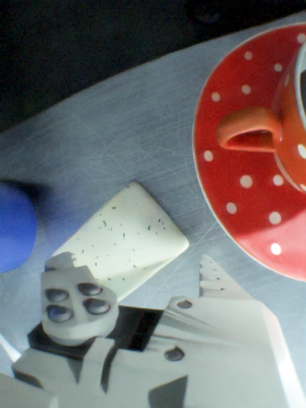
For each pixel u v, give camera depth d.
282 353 0.052
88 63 1.165
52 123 0.178
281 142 0.096
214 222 0.155
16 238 0.146
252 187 0.140
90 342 0.059
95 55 1.159
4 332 0.183
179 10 1.083
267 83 0.139
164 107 0.163
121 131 0.168
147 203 0.153
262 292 0.147
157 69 0.164
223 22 0.986
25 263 0.180
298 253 0.130
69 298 0.068
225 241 0.153
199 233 0.156
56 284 0.076
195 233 0.157
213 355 0.050
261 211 0.138
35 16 1.250
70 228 0.173
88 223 0.161
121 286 0.155
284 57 0.135
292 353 0.142
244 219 0.137
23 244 0.154
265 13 1.003
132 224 0.154
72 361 0.054
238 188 0.140
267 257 0.129
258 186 0.140
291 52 0.134
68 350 0.057
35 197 0.179
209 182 0.136
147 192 0.157
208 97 0.137
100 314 0.061
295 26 0.126
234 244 0.152
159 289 0.160
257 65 0.138
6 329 0.183
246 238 0.132
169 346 0.054
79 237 0.162
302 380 0.140
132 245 0.154
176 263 0.158
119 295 0.155
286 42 0.132
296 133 0.080
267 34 0.130
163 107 0.163
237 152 0.142
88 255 0.160
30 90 1.227
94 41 1.164
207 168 0.138
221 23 0.996
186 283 0.157
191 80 0.160
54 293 0.068
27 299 0.179
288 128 0.085
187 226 0.158
